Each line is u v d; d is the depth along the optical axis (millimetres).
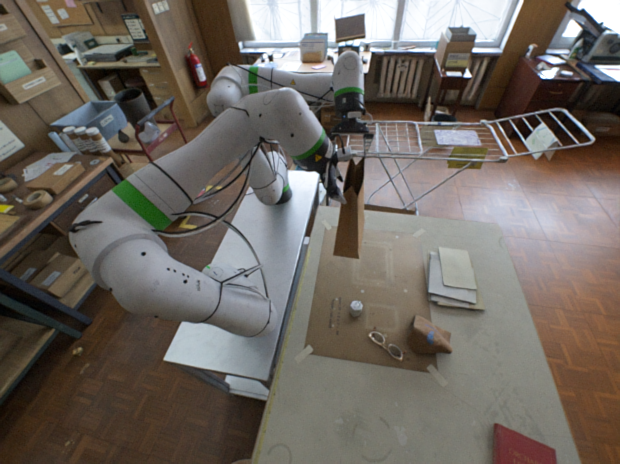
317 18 3265
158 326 1788
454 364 857
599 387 1409
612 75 2329
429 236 1216
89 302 1939
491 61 3264
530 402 775
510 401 780
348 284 1074
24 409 1491
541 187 2495
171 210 535
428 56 3363
